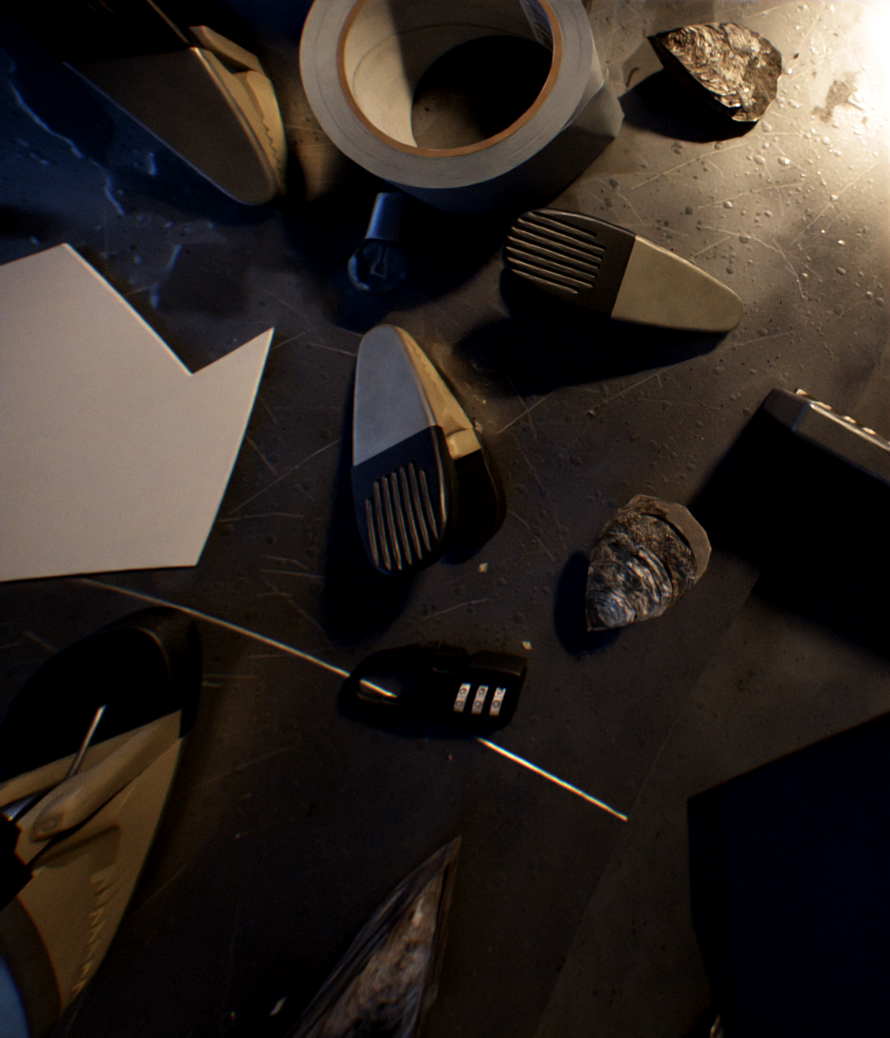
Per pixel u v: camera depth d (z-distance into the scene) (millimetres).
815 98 234
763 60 217
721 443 209
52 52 161
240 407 183
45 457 175
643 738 190
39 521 173
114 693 163
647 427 206
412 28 188
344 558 183
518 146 167
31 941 147
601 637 192
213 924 170
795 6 239
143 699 164
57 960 153
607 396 205
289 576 180
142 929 168
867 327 223
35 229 185
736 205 222
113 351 180
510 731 184
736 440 210
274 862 172
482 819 180
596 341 207
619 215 215
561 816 183
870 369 221
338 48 162
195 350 185
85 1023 166
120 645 164
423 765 179
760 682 213
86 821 156
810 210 226
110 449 177
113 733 164
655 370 209
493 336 201
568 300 167
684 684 194
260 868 172
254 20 203
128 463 177
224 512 180
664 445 206
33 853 148
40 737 161
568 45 173
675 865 200
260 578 179
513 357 202
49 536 173
